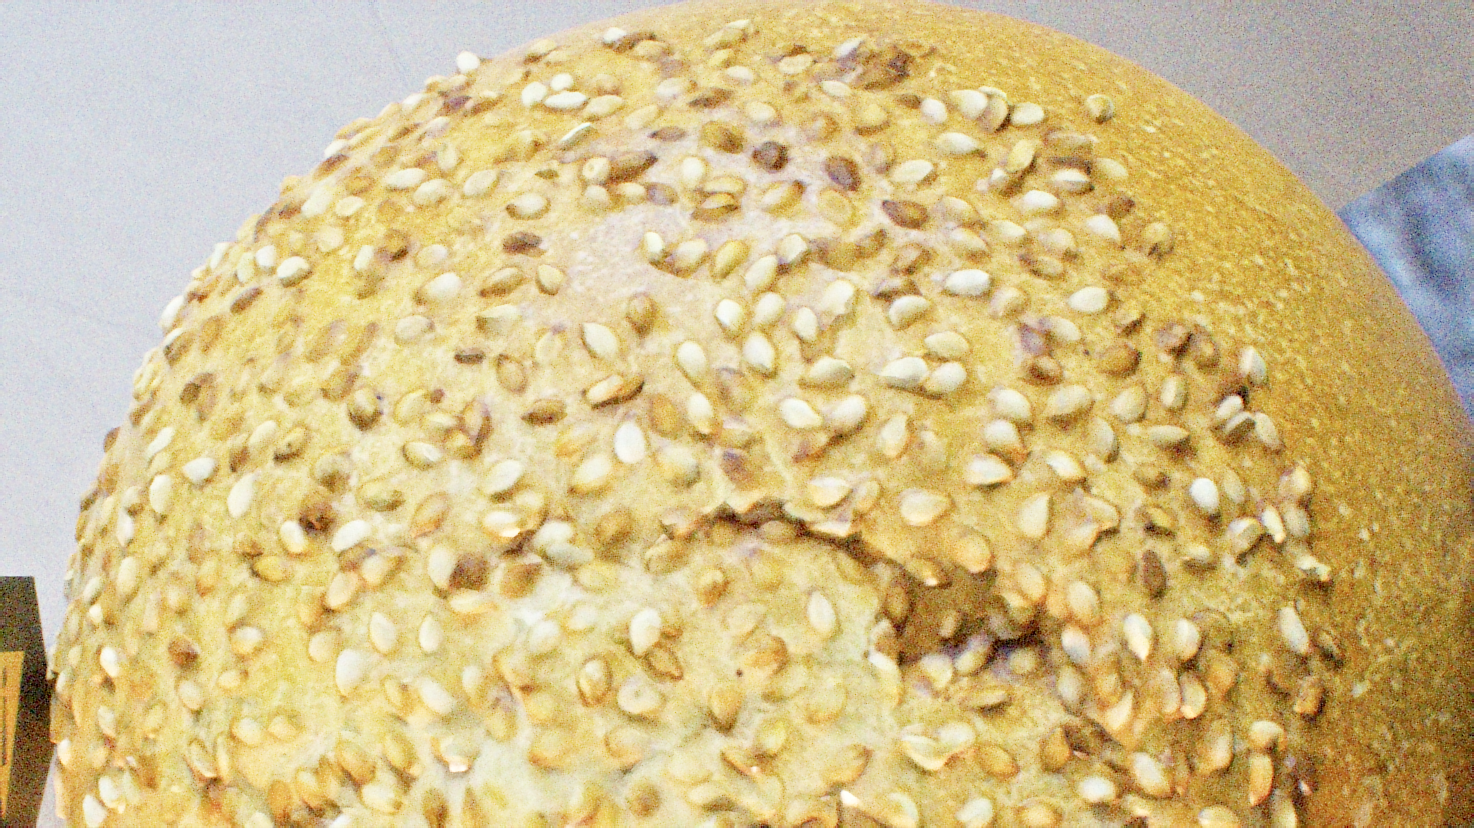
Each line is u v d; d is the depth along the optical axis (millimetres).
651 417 175
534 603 175
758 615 173
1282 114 210
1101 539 174
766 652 173
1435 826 183
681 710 174
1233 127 192
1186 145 186
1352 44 210
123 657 187
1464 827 185
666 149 182
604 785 174
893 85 185
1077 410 175
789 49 187
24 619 195
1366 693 179
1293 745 177
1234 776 176
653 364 176
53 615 215
